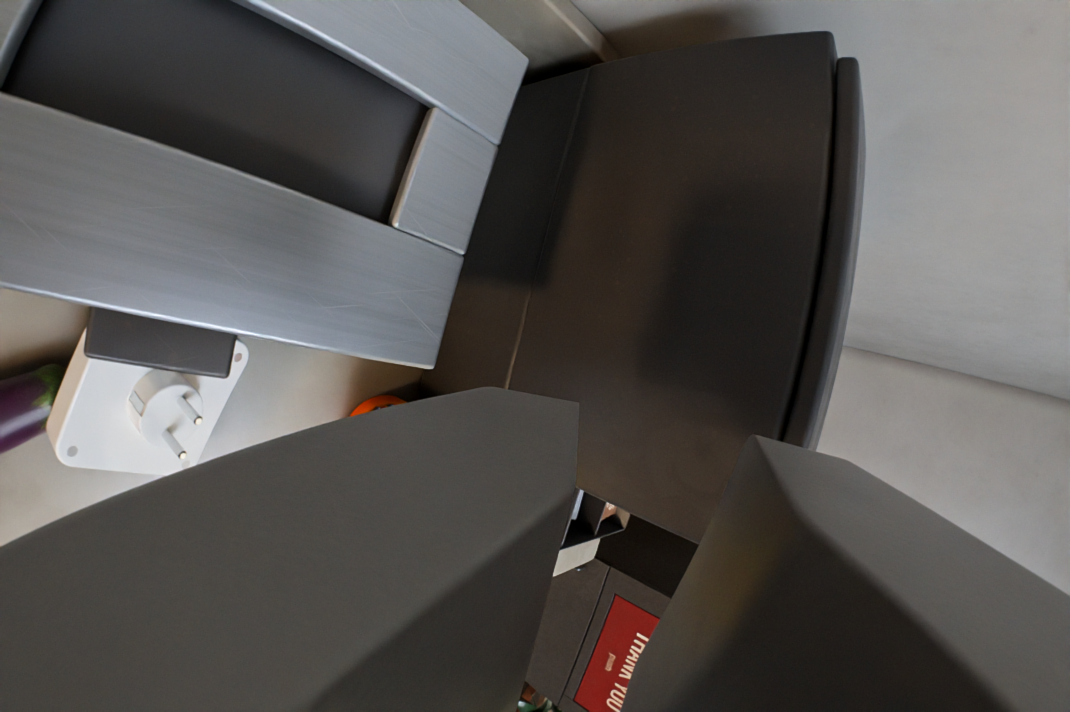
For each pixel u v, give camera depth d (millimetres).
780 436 165
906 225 381
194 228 89
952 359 898
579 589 1207
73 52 55
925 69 175
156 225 81
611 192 234
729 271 186
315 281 119
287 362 255
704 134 199
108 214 71
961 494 967
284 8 86
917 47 163
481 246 303
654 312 209
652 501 197
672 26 238
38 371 124
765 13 196
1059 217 215
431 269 150
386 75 118
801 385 160
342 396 291
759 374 172
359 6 102
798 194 166
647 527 1511
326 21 97
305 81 107
